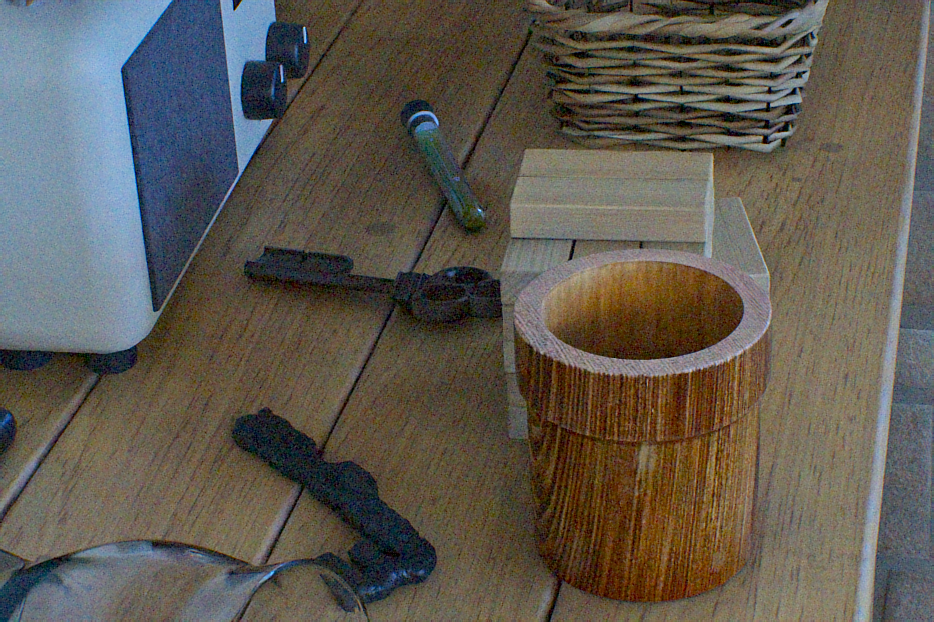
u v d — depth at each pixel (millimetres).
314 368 914
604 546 754
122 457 862
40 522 825
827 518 803
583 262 781
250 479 844
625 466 735
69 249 874
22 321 895
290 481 841
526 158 872
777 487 822
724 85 1041
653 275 783
